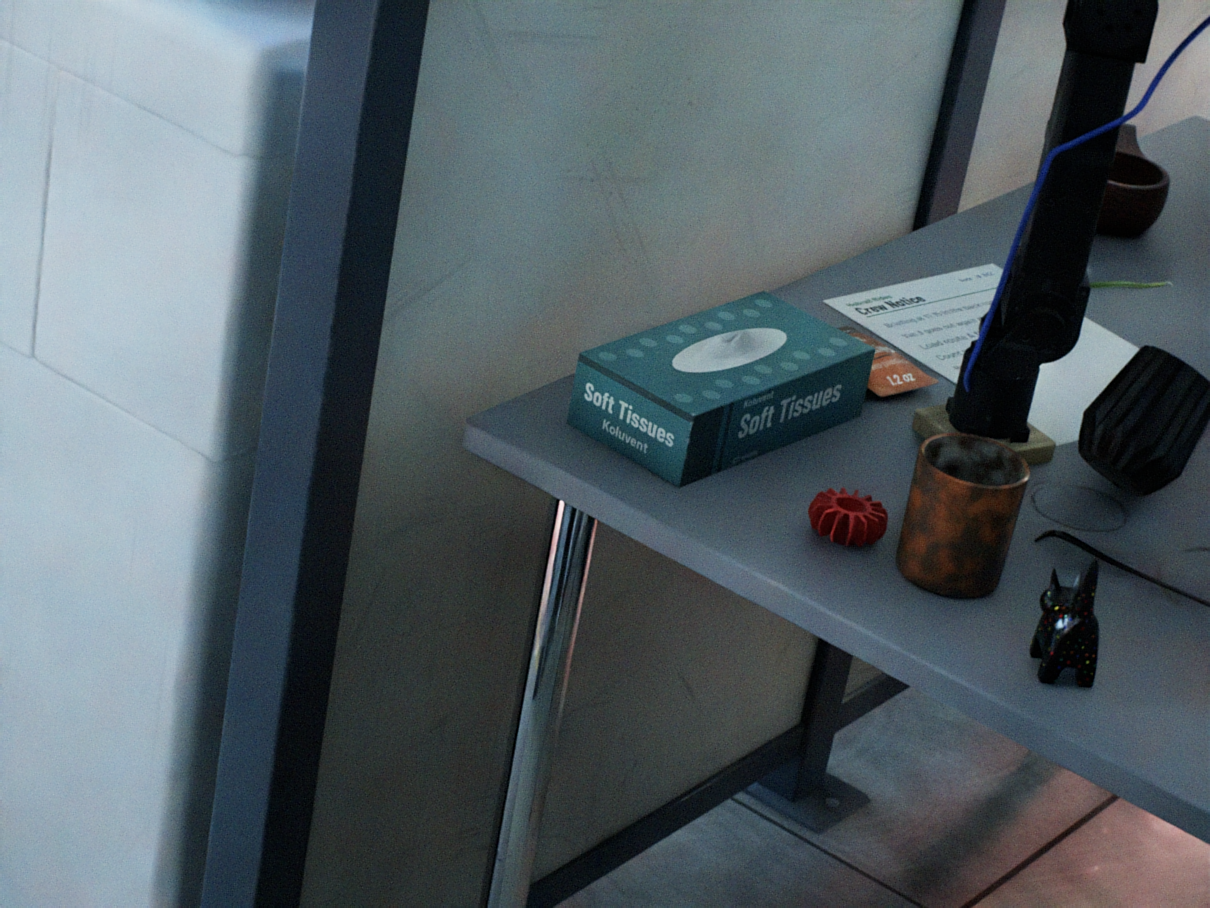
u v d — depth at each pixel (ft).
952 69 9.561
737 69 8.563
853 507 7.520
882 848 10.676
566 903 10.098
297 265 7.496
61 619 8.557
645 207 8.478
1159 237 9.592
